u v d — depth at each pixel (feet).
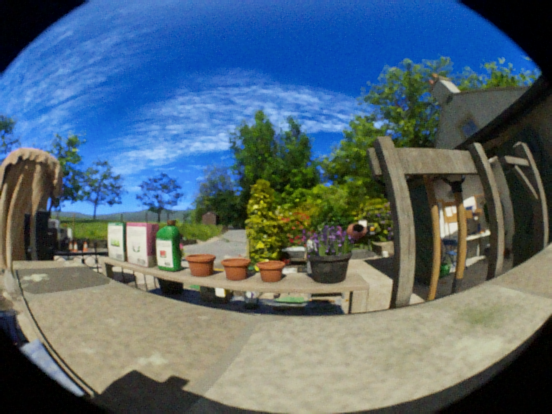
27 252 1.827
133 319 0.719
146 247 1.872
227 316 1.025
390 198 1.229
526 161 0.811
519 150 0.920
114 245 2.032
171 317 0.885
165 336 0.620
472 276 4.875
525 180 0.822
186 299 2.519
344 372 0.346
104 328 0.484
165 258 1.803
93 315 0.571
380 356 0.403
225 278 1.661
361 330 0.699
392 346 0.457
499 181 6.827
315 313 1.877
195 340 0.642
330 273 1.376
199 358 0.480
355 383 0.252
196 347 0.571
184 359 0.438
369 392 0.171
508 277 0.517
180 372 0.330
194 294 2.821
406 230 1.074
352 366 0.379
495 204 0.873
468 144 3.026
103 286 1.194
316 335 0.724
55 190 4.402
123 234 2.038
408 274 0.990
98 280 1.263
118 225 2.081
